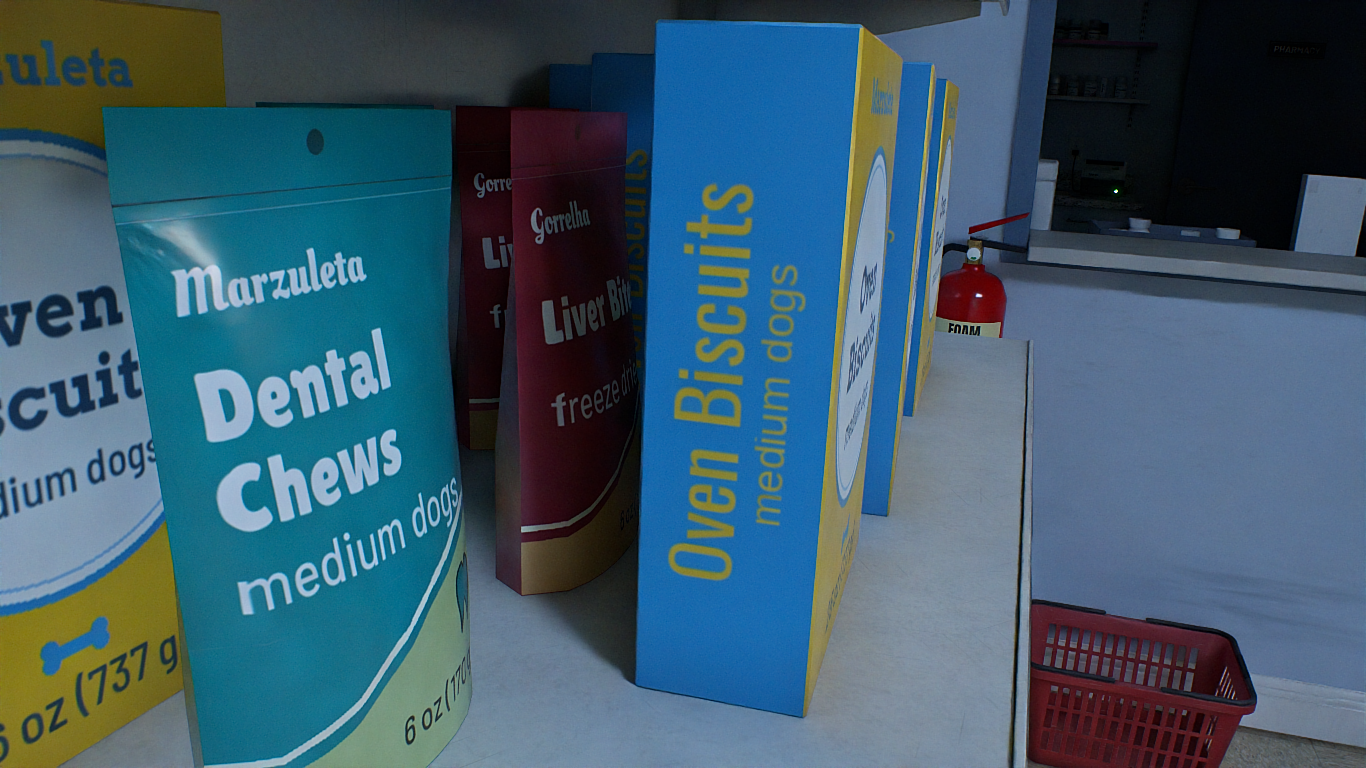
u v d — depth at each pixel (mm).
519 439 423
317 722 280
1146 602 2158
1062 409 2117
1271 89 4576
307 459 270
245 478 255
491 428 622
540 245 406
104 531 318
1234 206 4747
